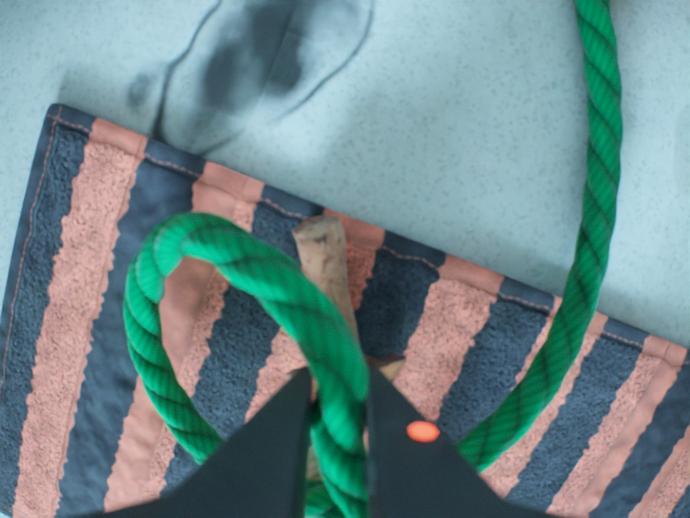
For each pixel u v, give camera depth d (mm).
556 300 140
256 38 133
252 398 149
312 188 141
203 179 137
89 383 150
